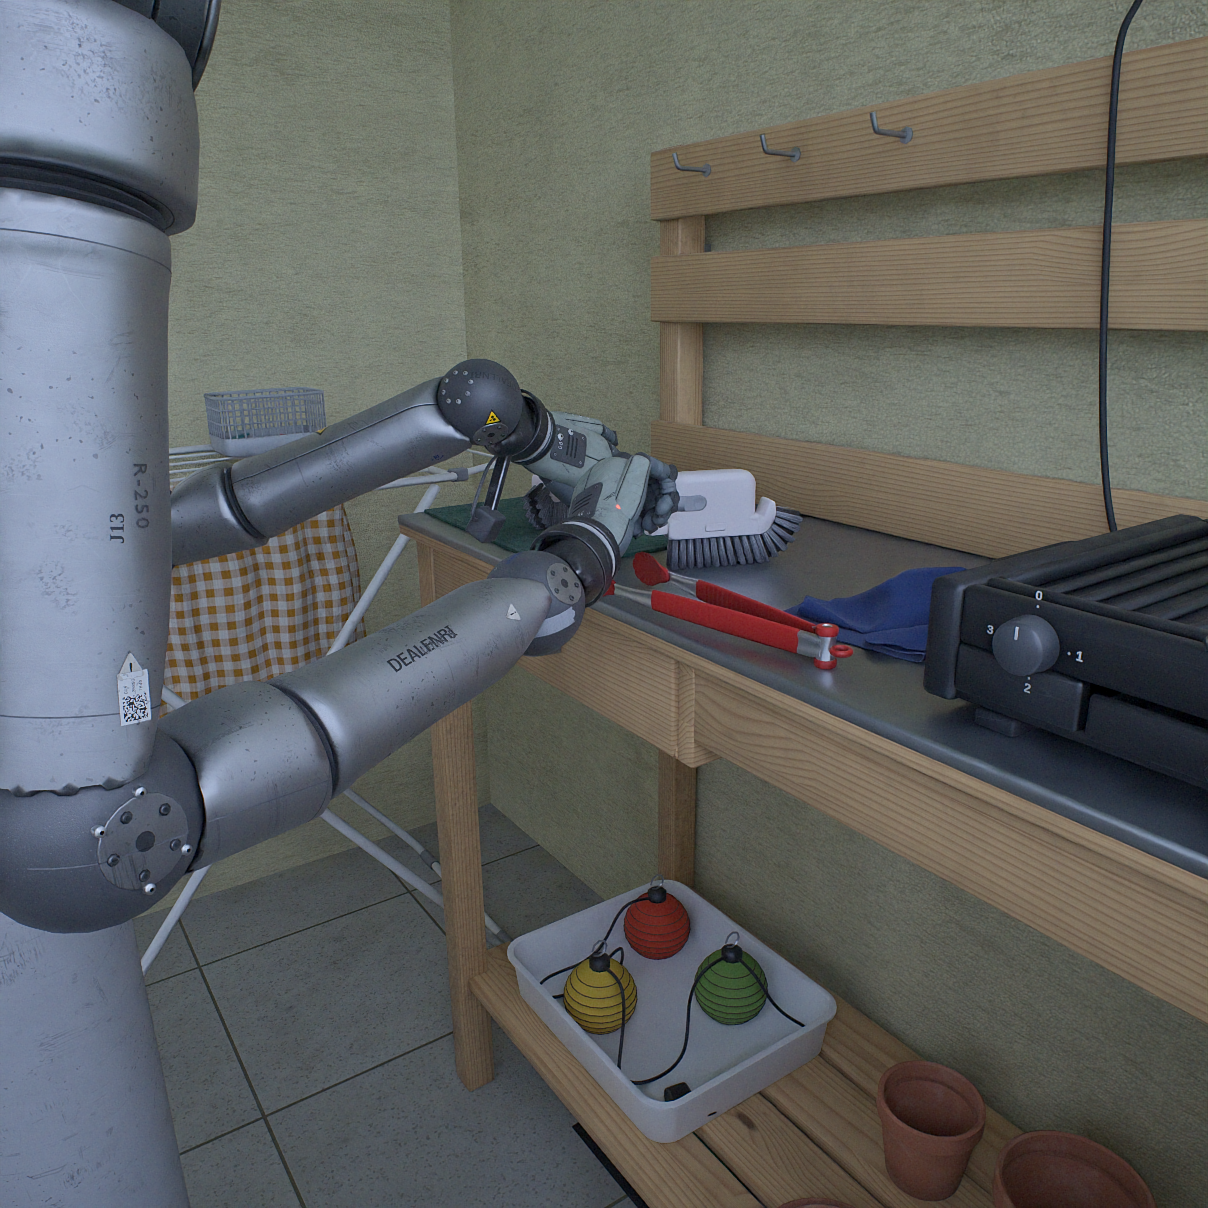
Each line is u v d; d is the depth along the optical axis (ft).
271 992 5.317
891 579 2.404
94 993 2.068
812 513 3.694
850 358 3.702
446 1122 4.449
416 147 5.824
